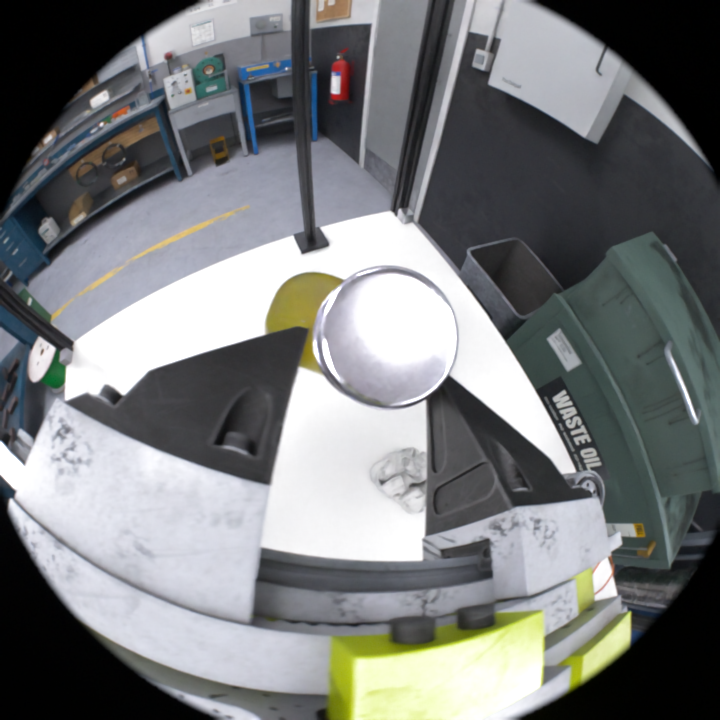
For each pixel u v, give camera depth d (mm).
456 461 71
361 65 1201
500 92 665
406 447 382
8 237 717
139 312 436
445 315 72
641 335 314
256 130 2190
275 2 827
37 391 921
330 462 365
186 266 1404
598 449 459
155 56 789
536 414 418
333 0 797
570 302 449
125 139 1176
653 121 244
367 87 1300
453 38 603
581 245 763
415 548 320
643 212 467
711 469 168
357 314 68
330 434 382
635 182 439
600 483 265
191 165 1996
